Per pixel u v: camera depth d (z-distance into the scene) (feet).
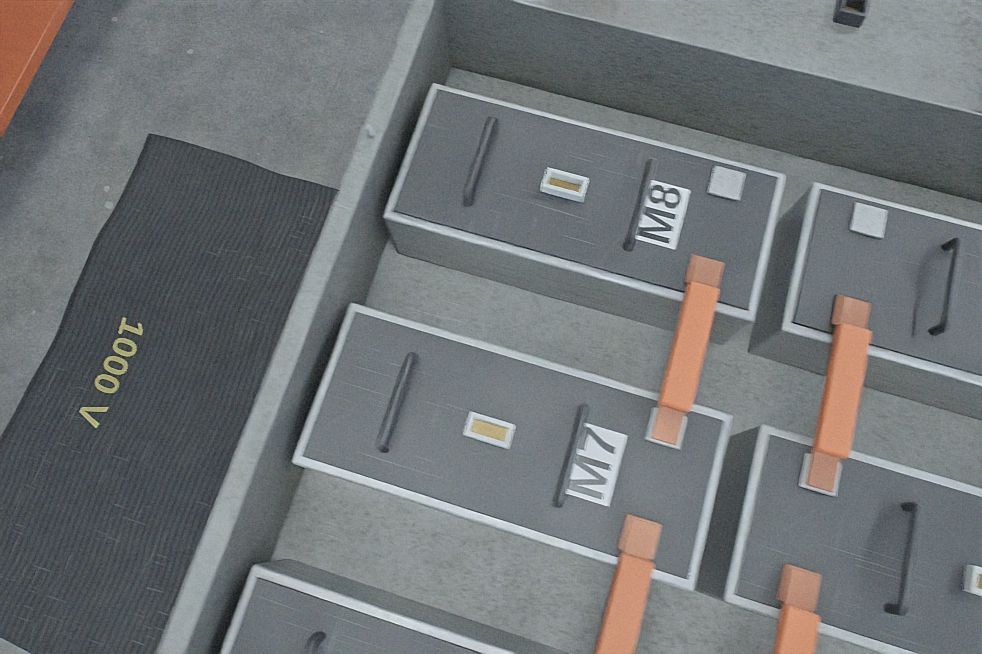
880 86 2.109
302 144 5.025
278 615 1.876
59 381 4.614
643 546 1.876
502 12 2.286
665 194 2.157
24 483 4.451
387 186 2.300
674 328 2.334
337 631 1.863
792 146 2.490
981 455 2.252
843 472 1.934
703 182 2.165
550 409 1.999
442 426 1.994
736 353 2.356
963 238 2.098
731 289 2.076
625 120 2.588
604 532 1.910
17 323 4.735
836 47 2.147
